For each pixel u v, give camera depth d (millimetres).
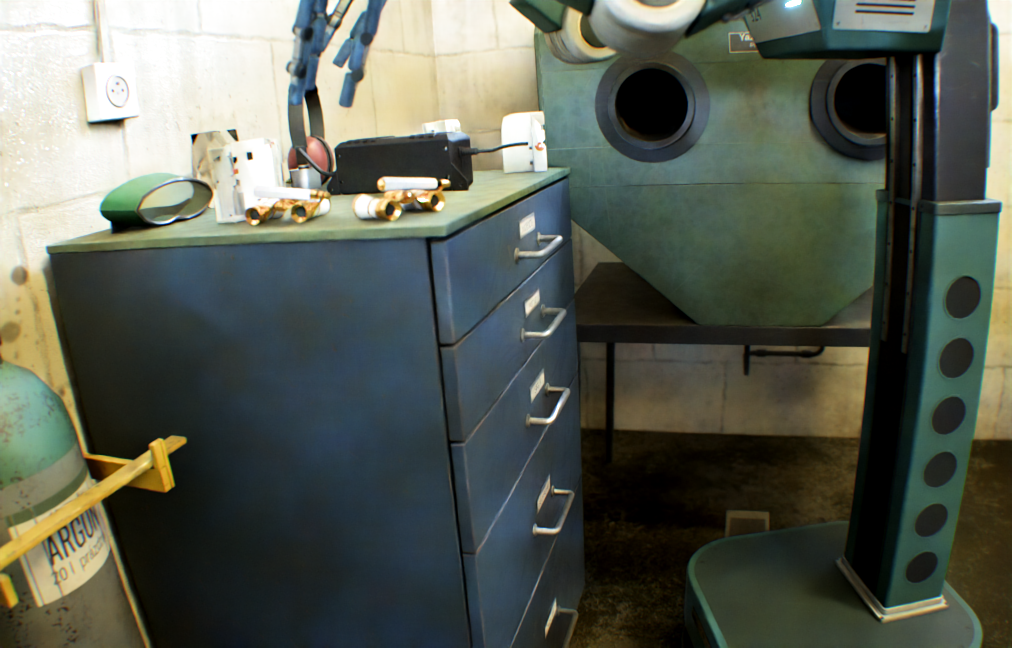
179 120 1162
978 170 863
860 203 1266
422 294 744
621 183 1390
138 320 873
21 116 853
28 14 844
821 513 1812
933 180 869
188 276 828
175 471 931
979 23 808
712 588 1184
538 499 1098
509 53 2175
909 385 963
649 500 1976
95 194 993
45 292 911
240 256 797
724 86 1280
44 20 871
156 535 986
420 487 816
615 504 1973
